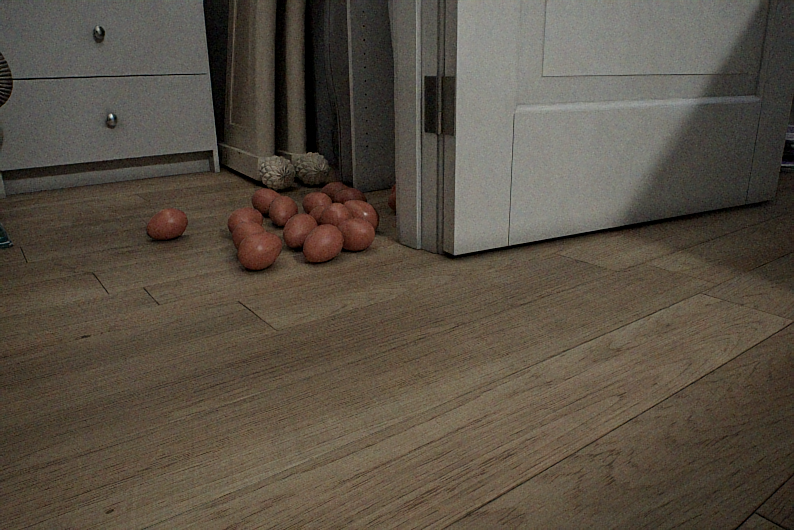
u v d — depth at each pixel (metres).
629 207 1.156
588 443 0.515
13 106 1.515
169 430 0.542
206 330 0.750
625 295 0.843
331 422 0.551
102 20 1.586
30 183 1.640
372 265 0.986
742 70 1.203
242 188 1.637
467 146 0.948
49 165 1.599
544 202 1.054
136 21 1.635
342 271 0.959
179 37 1.712
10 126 1.523
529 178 1.023
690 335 0.715
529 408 0.569
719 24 1.136
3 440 0.527
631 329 0.734
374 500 0.451
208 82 1.810
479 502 0.447
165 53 1.701
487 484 0.466
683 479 0.466
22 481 0.473
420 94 0.983
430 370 0.644
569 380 0.618
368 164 1.547
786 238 1.104
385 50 1.491
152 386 0.618
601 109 1.055
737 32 1.165
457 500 0.449
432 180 1.007
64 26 1.537
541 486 0.463
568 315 0.779
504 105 0.958
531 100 0.993
